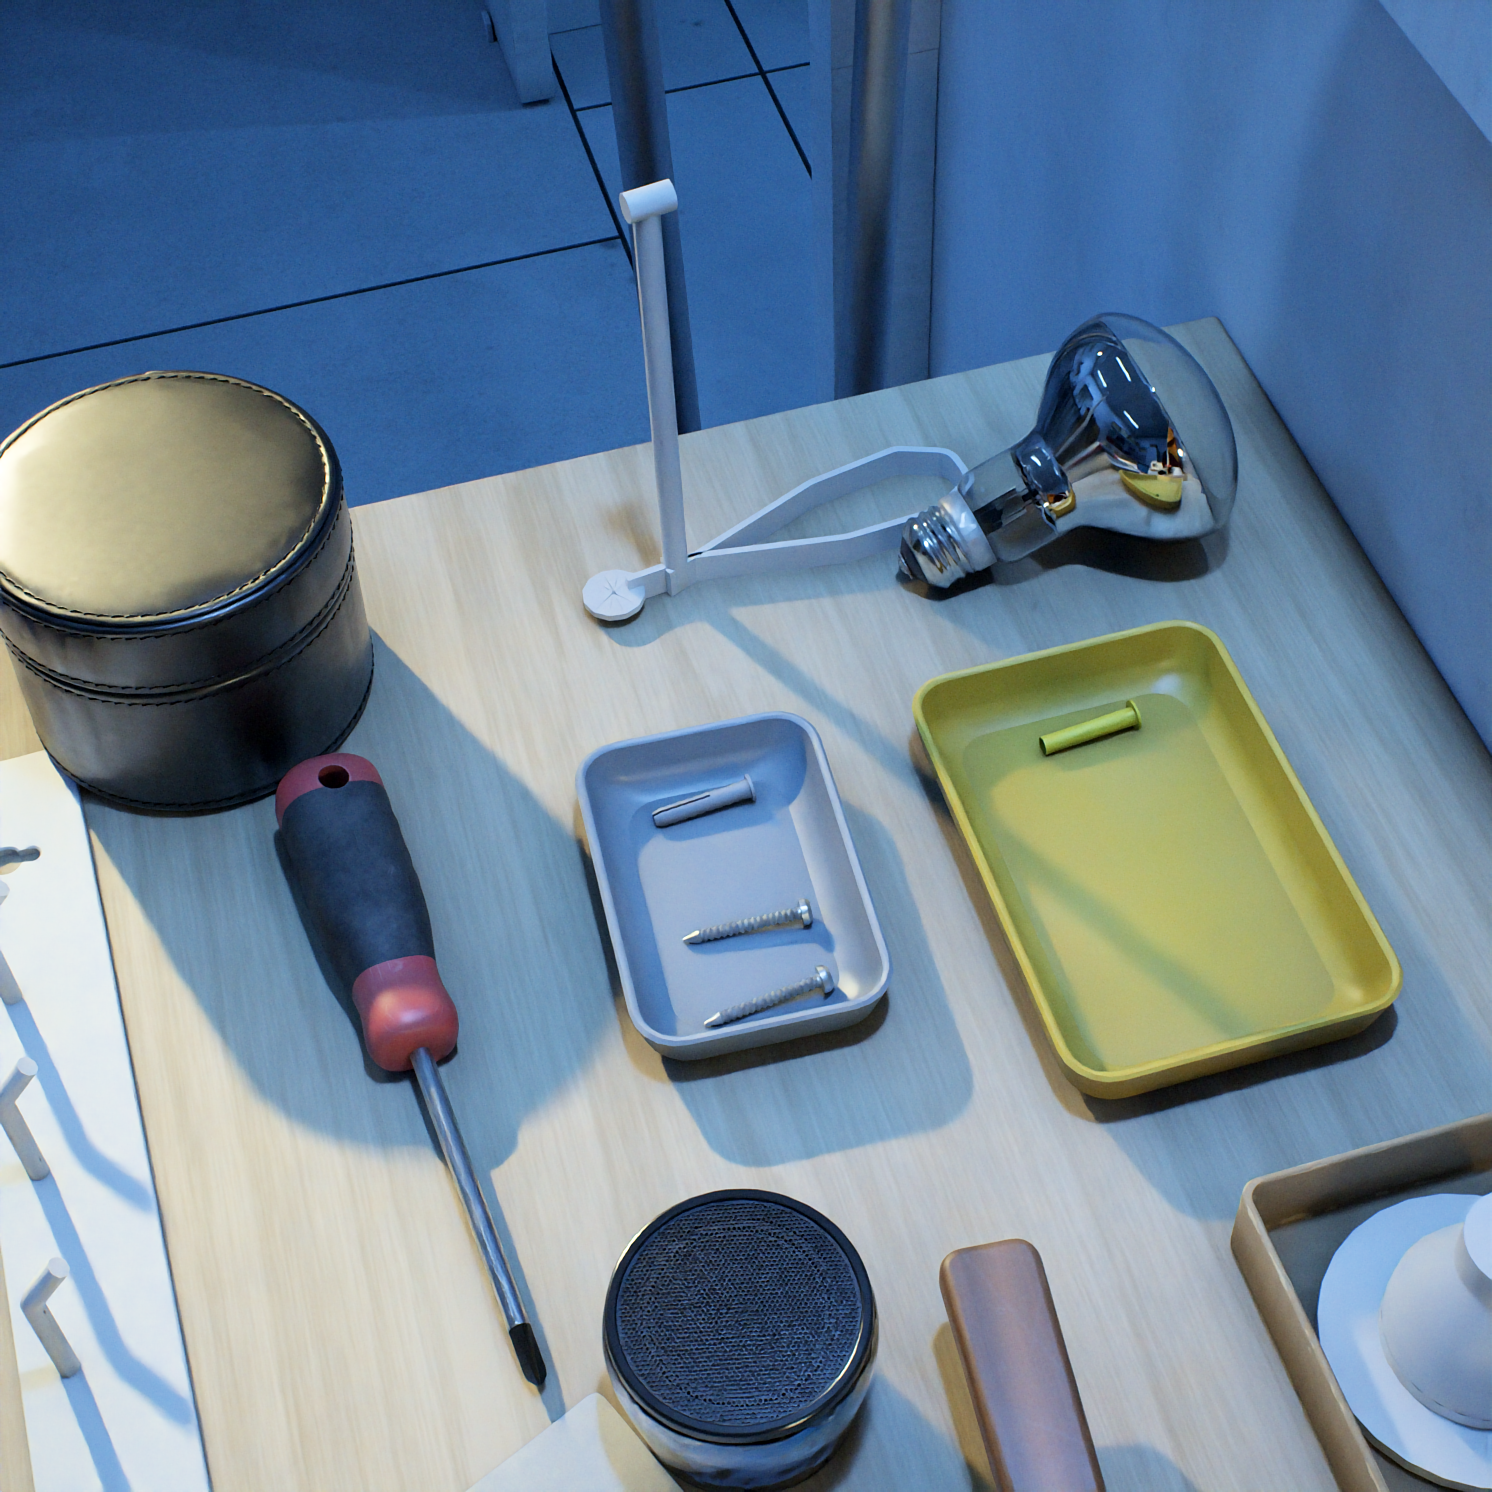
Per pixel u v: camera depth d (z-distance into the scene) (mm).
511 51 2326
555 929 706
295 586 691
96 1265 639
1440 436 720
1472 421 698
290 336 2159
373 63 2414
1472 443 701
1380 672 757
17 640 696
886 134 842
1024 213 1056
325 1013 690
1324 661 760
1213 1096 663
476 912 711
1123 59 898
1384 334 740
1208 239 859
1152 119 884
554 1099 670
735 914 702
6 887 659
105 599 677
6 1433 613
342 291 2196
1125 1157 652
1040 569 790
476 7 2469
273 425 723
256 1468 605
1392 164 709
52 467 711
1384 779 730
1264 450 821
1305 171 768
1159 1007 677
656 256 681
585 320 2159
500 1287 623
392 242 2237
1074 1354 617
